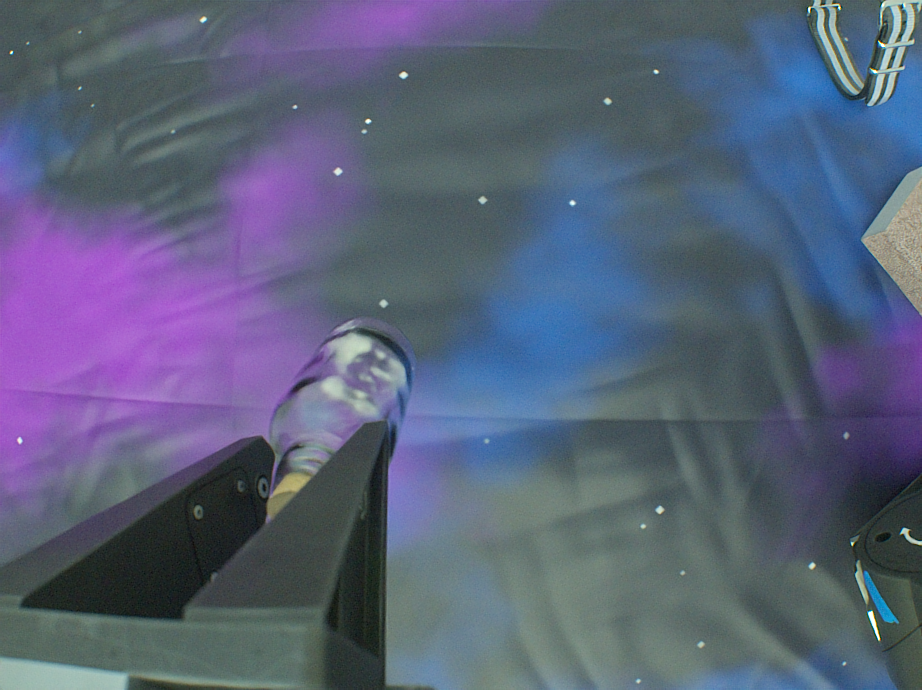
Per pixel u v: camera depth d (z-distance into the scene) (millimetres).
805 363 316
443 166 329
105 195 334
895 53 275
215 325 327
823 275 319
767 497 312
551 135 328
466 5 335
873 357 315
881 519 184
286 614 62
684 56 329
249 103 335
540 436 318
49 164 338
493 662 310
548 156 327
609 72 330
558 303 322
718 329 319
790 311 318
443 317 323
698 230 322
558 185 326
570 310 322
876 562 162
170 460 323
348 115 332
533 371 320
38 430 326
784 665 304
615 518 314
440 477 318
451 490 317
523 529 315
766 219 322
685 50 329
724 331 318
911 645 148
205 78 337
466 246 325
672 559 311
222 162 333
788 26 329
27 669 55
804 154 323
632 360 319
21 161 339
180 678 53
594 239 324
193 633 57
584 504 315
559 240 324
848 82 320
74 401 327
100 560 86
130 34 342
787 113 325
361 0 337
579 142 327
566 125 328
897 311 316
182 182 333
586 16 332
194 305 328
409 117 331
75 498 323
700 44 329
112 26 343
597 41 331
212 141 334
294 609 62
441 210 327
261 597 65
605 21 332
